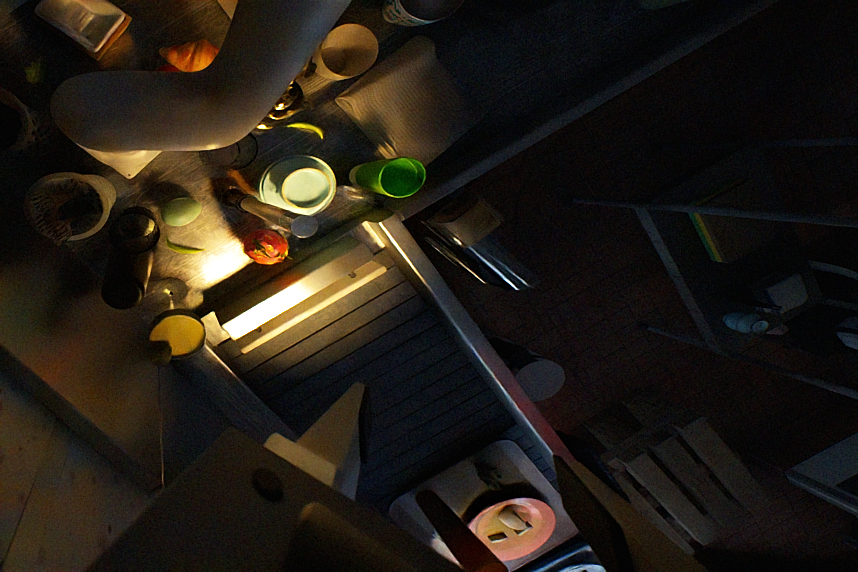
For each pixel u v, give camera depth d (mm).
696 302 1375
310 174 428
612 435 1678
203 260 511
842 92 1530
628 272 1626
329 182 422
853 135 1579
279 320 489
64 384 271
